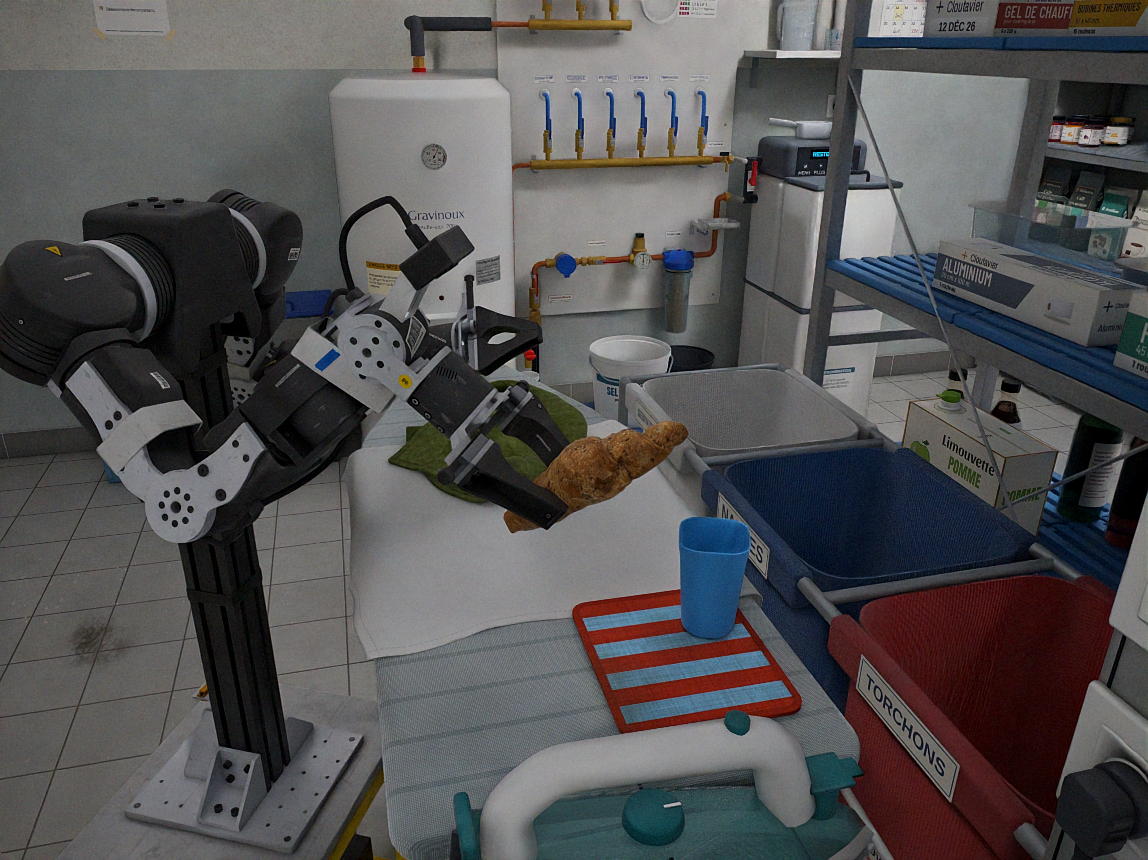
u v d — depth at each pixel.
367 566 0.934
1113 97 3.695
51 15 2.708
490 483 0.688
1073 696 1.062
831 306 1.700
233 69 2.887
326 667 2.137
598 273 3.457
